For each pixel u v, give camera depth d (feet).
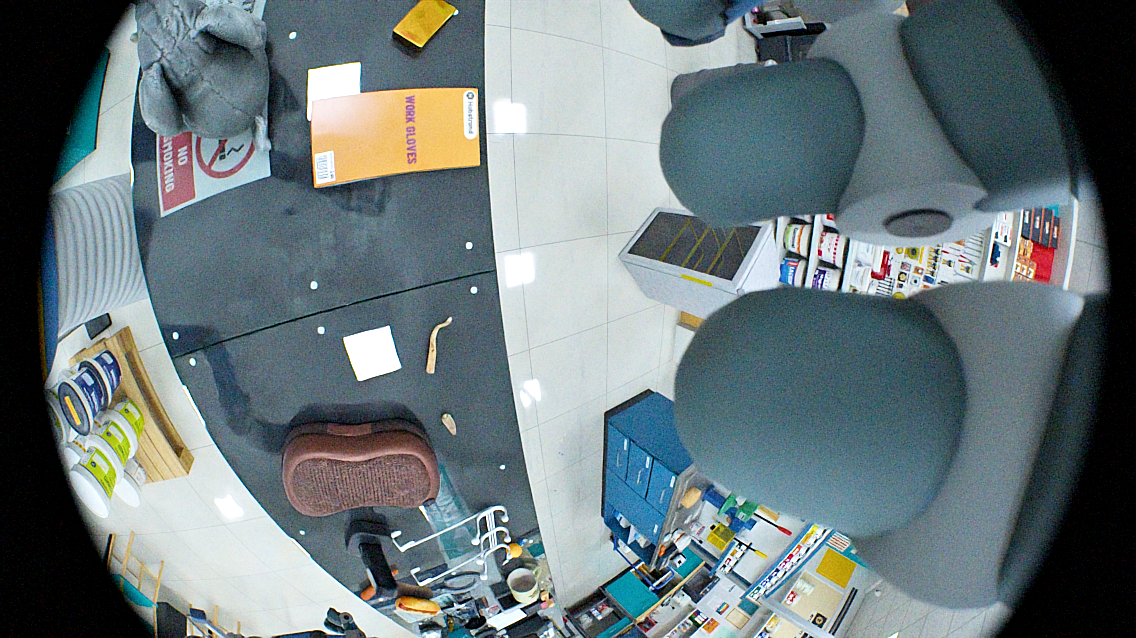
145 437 1.557
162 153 0.503
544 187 5.402
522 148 4.944
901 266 9.355
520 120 4.755
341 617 0.874
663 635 11.023
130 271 0.909
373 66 1.064
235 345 1.010
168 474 1.833
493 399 2.032
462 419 1.934
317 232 1.178
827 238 7.140
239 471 1.059
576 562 10.505
